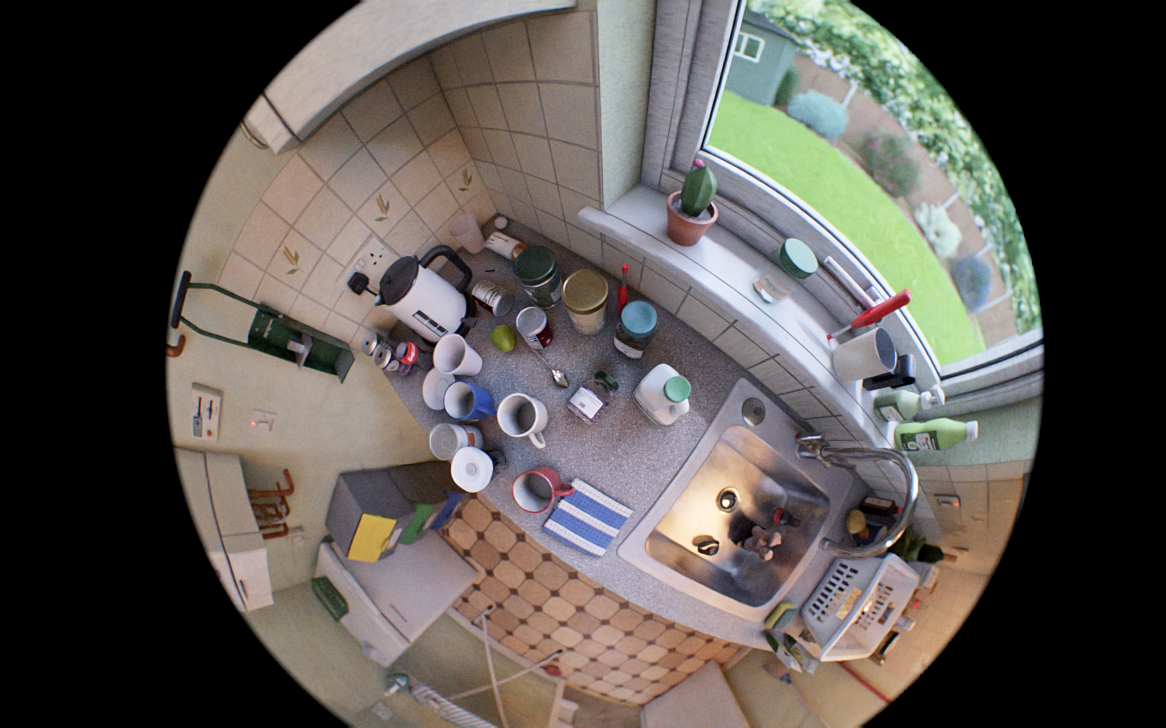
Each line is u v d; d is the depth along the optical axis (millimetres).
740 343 487
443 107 291
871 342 251
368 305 479
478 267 632
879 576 216
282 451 312
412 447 996
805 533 483
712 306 456
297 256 225
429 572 880
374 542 591
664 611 420
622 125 272
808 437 421
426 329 486
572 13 86
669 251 393
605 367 559
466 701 407
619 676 947
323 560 429
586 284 465
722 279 380
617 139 291
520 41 134
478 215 630
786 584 410
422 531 937
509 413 494
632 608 1128
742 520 641
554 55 153
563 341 575
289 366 302
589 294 460
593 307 452
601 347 570
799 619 367
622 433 526
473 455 418
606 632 1078
